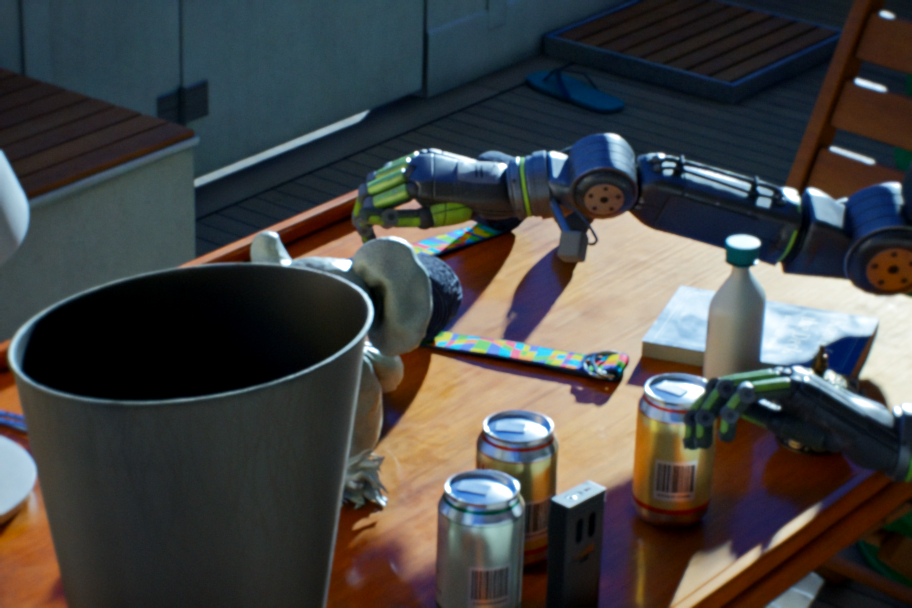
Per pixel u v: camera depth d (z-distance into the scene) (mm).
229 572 1720
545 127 5048
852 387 2236
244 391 1655
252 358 1865
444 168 2389
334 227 2667
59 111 3810
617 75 5348
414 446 2221
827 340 2407
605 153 2377
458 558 1900
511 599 1924
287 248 2613
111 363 1824
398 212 2368
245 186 4711
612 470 2190
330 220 2664
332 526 1791
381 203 2377
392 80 5076
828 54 5474
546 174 2376
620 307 2502
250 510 1704
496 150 4923
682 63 5295
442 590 1924
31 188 3526
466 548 1894
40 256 3584
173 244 3810
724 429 1883
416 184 2371
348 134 4976
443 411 2284
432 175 2377
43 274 3600
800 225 2416
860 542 3530
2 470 2123
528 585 2010
